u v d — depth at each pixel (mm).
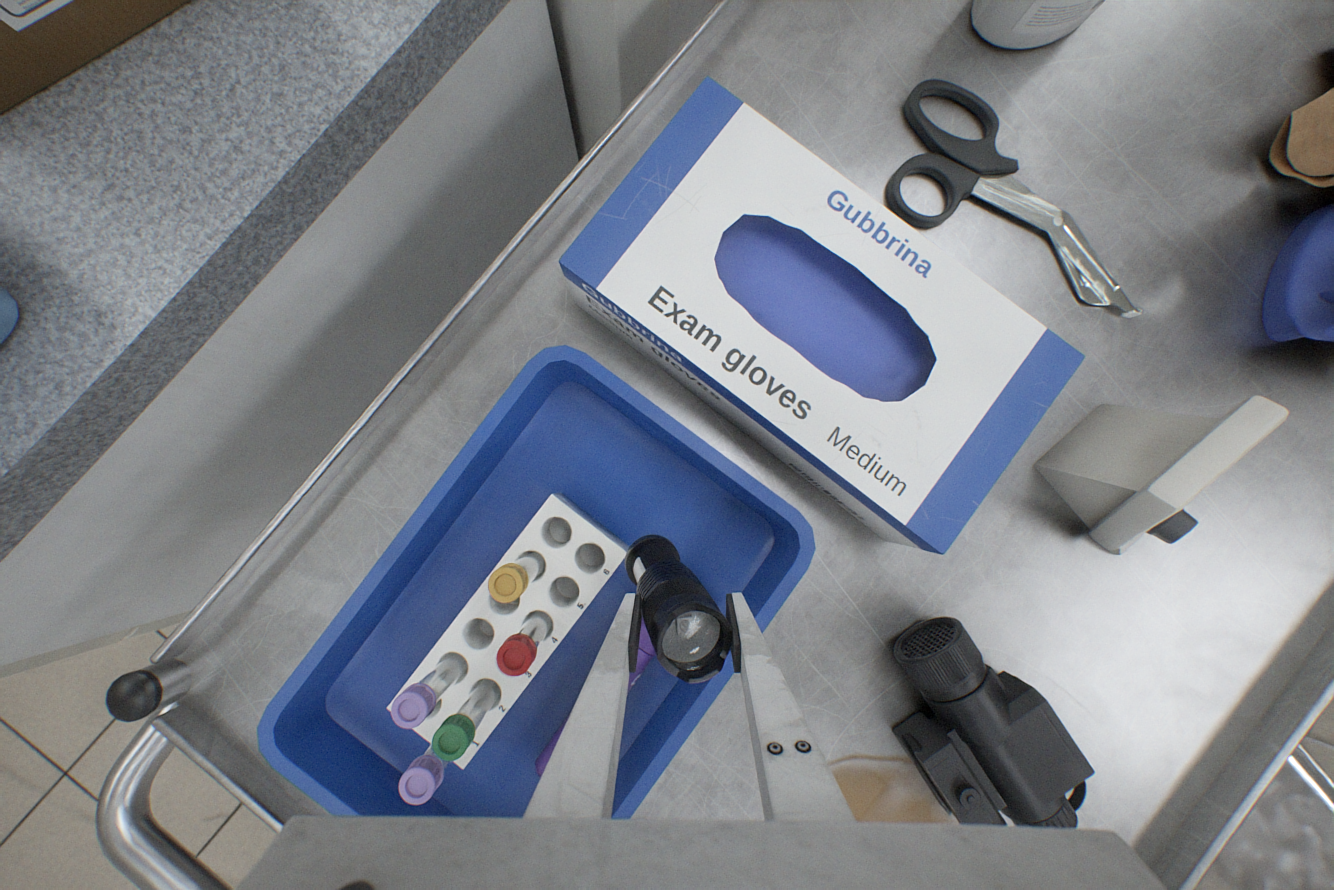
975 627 343
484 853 83
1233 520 349
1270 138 364
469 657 302
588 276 285
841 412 282
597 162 350
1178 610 345
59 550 369
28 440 305
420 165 399
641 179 289
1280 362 355
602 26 397
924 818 335
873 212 289
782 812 116
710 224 287
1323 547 348
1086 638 343
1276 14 369
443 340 341
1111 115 364
